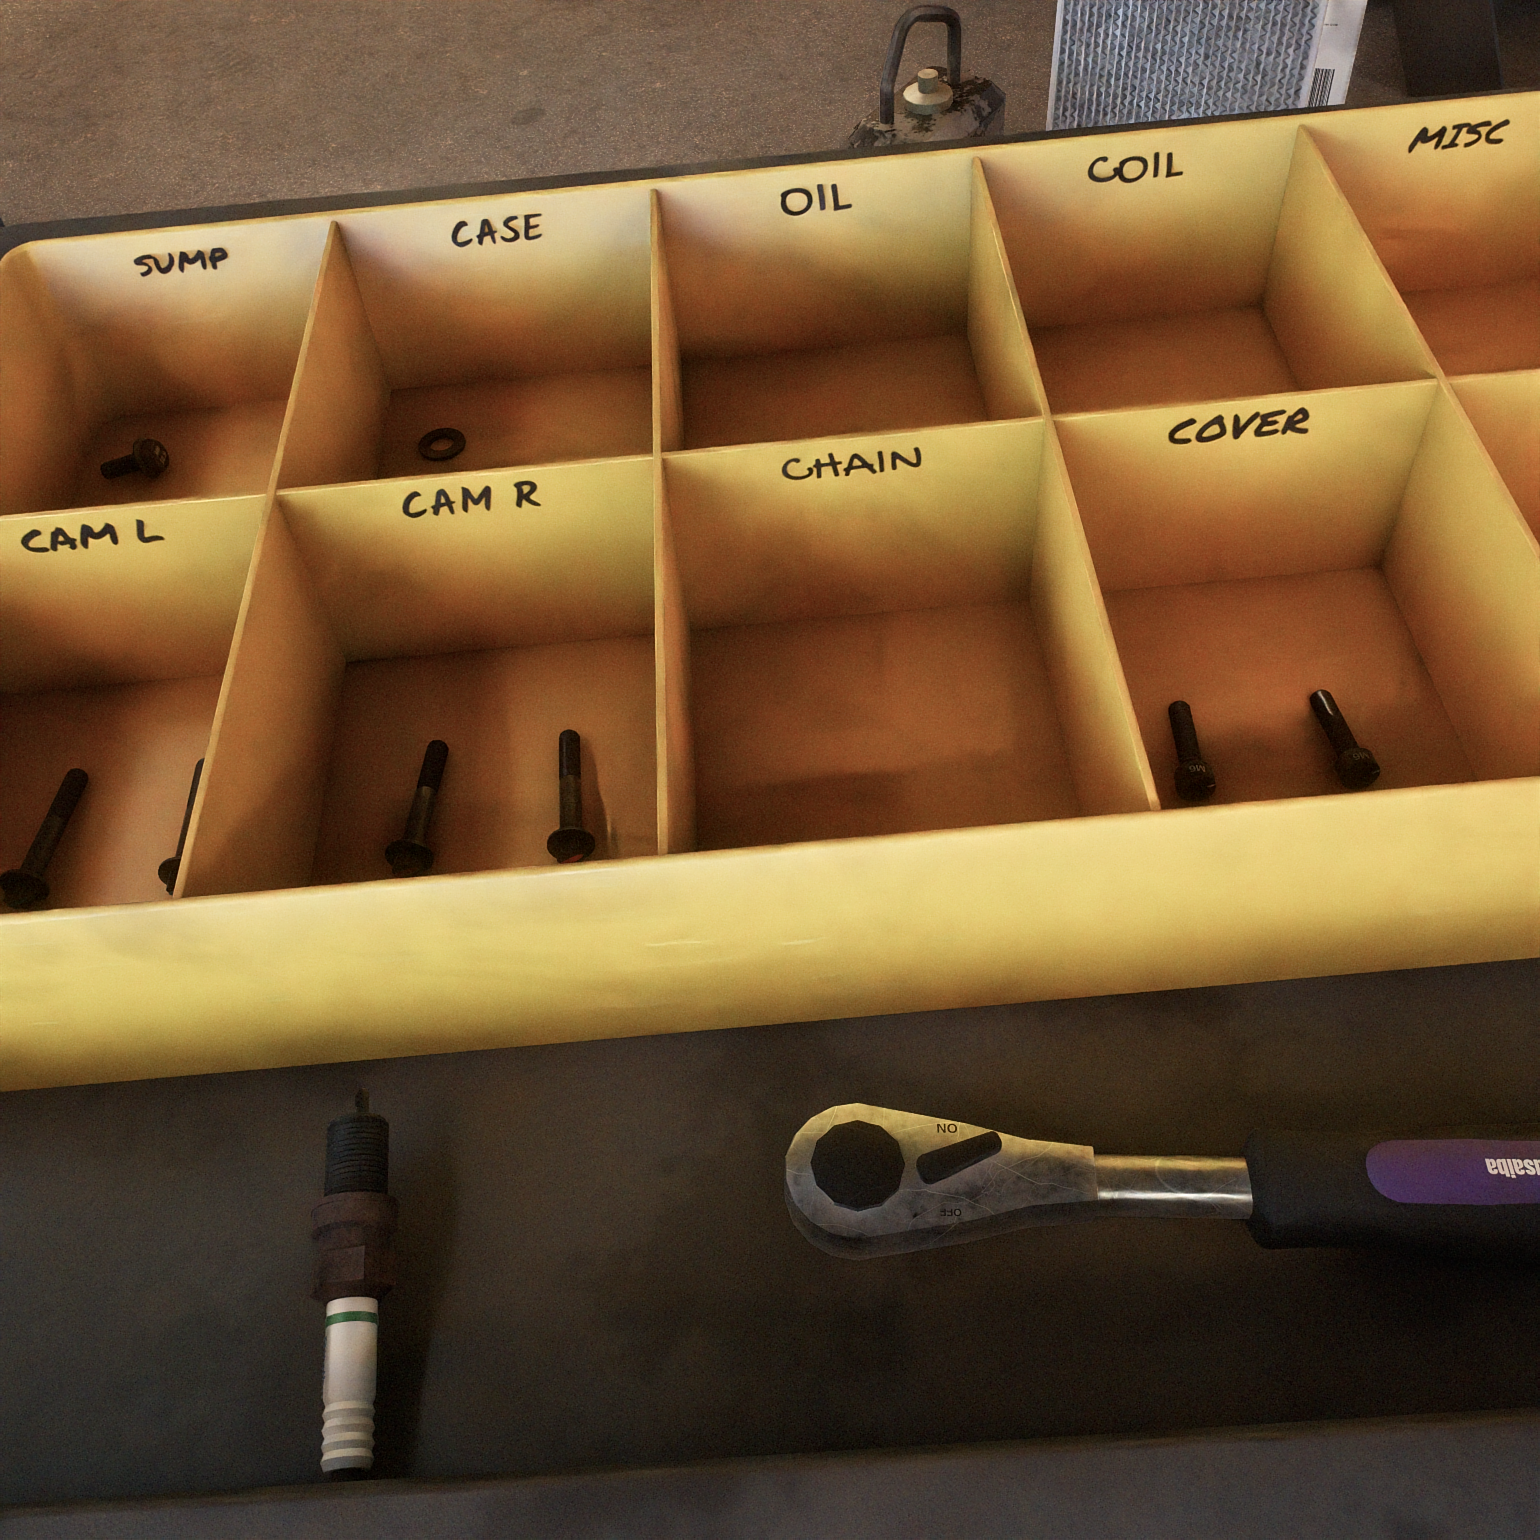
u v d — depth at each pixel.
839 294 0.518
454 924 0.326
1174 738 0.408
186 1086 0.371
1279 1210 0.307
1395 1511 0.247
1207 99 1.948
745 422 0.511
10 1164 0.361
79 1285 0.341
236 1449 0.316
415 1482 0.264
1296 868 0.328
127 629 0.437
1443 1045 0.353
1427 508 0.410
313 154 2.555
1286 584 0.445
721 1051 0.366
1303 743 0.407
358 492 0.404
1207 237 0.509
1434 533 0.407
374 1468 0.311
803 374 0.526
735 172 0.483
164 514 0.406
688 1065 0.364
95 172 2.572
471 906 0.321
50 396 0.503
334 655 0.442
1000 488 0.415
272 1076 0.371
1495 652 0.378
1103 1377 0.312
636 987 0.350
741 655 0.443
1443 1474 0.250
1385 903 0.341
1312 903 0.339
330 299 0.471
